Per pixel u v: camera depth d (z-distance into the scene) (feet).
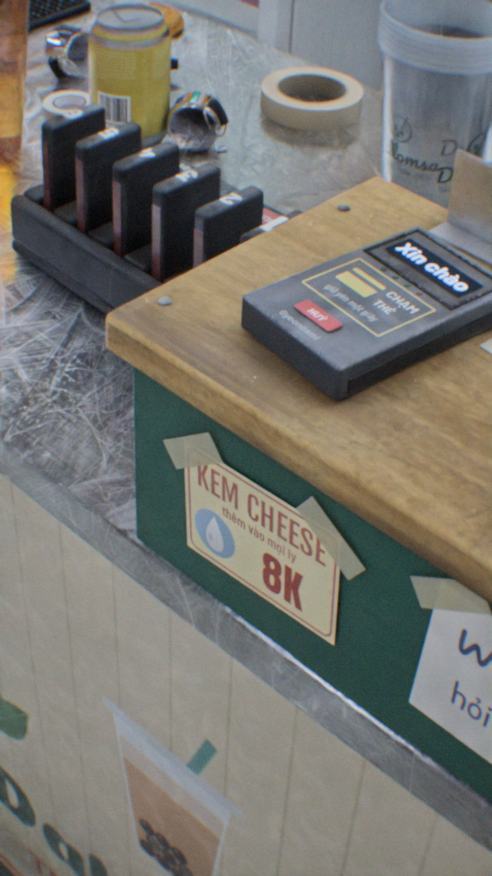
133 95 3.256
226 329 1.934
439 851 2.126
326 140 3.501
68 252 2.807
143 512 2.241
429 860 2.163
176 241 2.642
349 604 1.922
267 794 2.481
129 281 2.676
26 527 2.703
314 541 1.902
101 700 2.846
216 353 1.887
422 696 1.885
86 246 2.754
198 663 2.427
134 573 2.357
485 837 1.935
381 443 1.747
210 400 1.856
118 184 2.640
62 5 4.210
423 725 1.928
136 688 2.681
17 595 2.912
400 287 1.919
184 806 2.799
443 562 1.645
